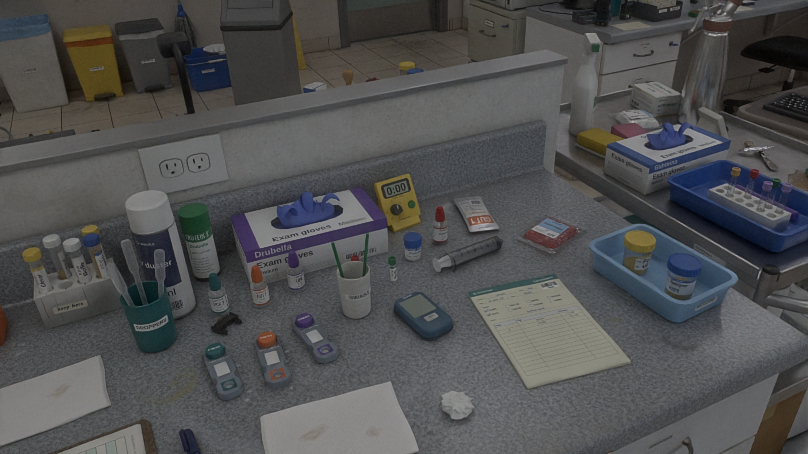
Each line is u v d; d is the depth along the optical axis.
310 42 5.316
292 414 0.771
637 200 1.257
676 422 0.849
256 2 3.634
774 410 1.372
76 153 0.939
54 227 0.980
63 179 0.953
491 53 3.563
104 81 4.454
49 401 0.802
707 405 0.810
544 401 0.782
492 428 0.749
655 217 1.223
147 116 4.193
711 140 1.358
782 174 1.360
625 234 1.031
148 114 4.225
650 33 2.811
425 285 0.994
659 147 1.337
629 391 0.792
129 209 0.847
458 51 5.252
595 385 0.802
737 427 0.943
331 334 0.902
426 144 1.210
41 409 0.791
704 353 0.845
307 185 1.112
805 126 1.864
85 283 0.931
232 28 3.637
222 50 4.701
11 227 0.953
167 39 1.386
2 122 4.189
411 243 1.032
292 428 0.752
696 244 1.149
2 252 0.941
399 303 0.929
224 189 1.073
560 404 0.777
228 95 4.500
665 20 2.900
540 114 1.298
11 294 0.975
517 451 0.720
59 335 0.919
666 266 1.012
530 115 1.288
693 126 1.426
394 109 1.145
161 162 1.003
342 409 0.775
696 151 1.317
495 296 0.960
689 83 1.556
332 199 1.103
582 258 1.044
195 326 0.927
